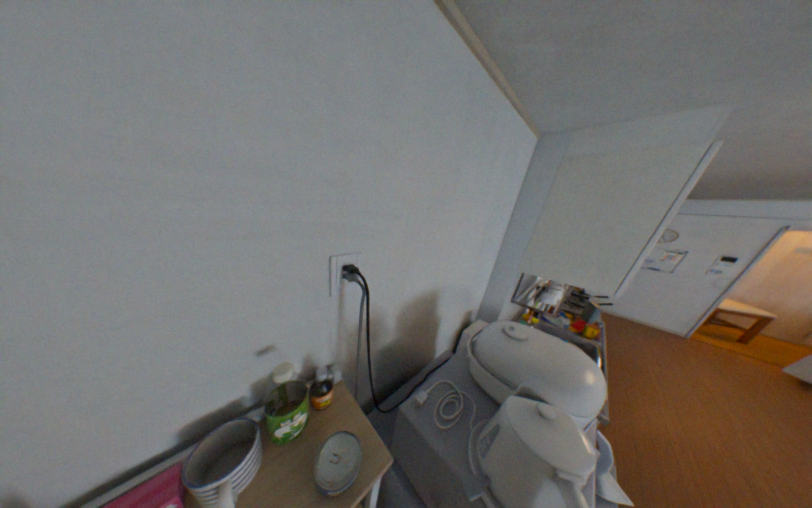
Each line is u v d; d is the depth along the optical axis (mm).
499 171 707
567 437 264
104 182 174
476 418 417
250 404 356
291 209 286
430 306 720
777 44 363
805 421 1522
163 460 290
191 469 259
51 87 145
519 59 443
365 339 522
